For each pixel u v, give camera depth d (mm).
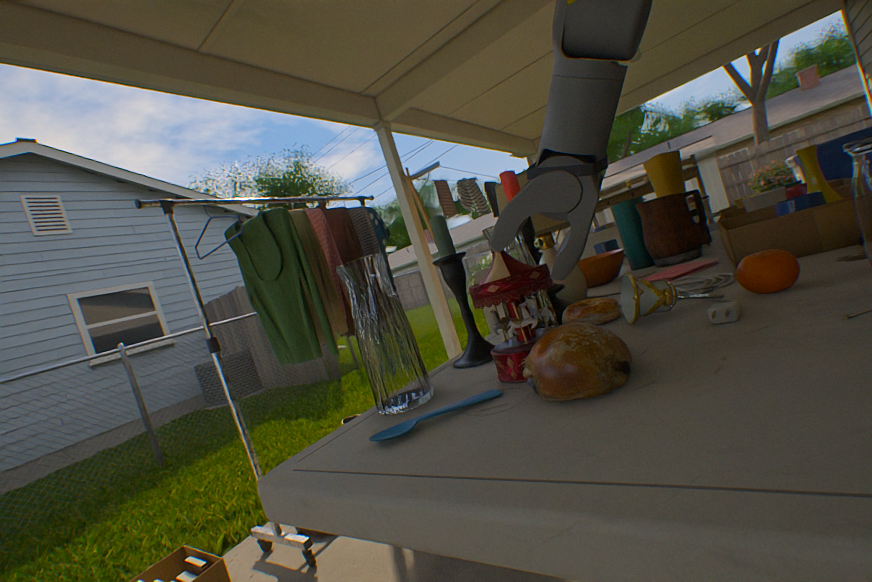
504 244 458
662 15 3423
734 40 4533
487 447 344
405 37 2611
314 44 2400
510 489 270
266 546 1766
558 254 438
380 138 3309
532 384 420
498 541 254
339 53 2559
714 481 215
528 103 4470
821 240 658
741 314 477
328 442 497
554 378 379
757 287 522
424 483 316
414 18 2455
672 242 1031
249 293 2052
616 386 373
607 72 353
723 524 186
